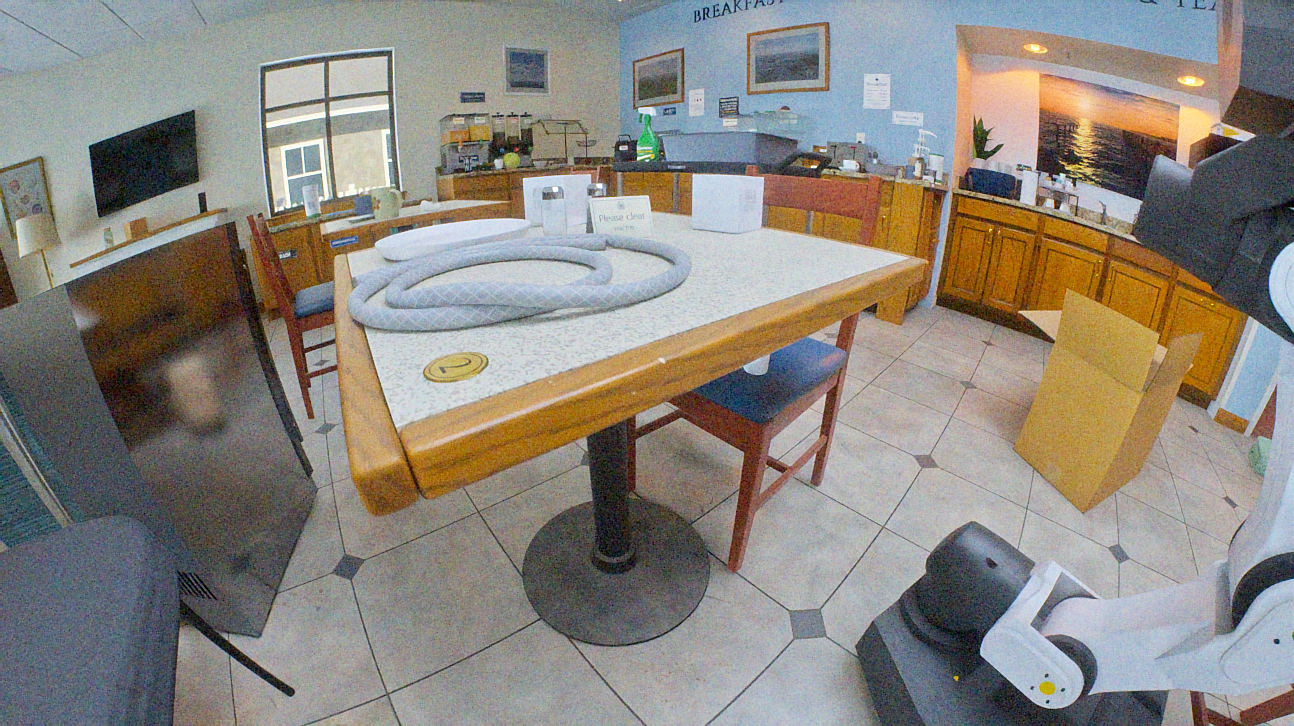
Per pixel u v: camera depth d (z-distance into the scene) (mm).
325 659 618
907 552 918
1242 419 886
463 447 185
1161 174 202
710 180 699
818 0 2540
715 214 718
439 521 1052
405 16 2823
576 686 667
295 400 1603
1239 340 911
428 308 300
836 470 1244
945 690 449
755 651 730
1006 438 1307
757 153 1332
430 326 296
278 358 2031
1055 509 931
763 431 730
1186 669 143
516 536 1025
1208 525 581
